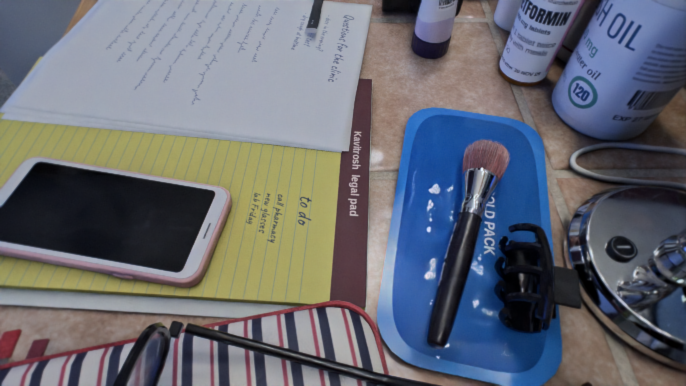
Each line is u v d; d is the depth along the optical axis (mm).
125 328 274
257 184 331
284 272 290
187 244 288
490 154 310
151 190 312
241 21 458
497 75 421
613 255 286
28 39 1094
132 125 360
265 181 332
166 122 363
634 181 344
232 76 397
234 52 422
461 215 293
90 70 396
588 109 358
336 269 292
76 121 362
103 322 276
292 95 385
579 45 355
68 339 270
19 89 380
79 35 429
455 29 462
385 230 319
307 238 305
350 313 226
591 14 388
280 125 365
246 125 364
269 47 430
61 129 356
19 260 290
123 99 376
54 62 400
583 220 306
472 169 308
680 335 258
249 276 287
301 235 306
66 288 280
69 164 323
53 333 272
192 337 214
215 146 351
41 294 283
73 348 267
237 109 374
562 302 260
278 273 289
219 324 221
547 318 243
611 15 314
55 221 295
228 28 449
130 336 271
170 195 310
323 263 294
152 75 395
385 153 361
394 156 359
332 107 378
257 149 351
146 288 281
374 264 303
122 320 277
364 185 333
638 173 356
